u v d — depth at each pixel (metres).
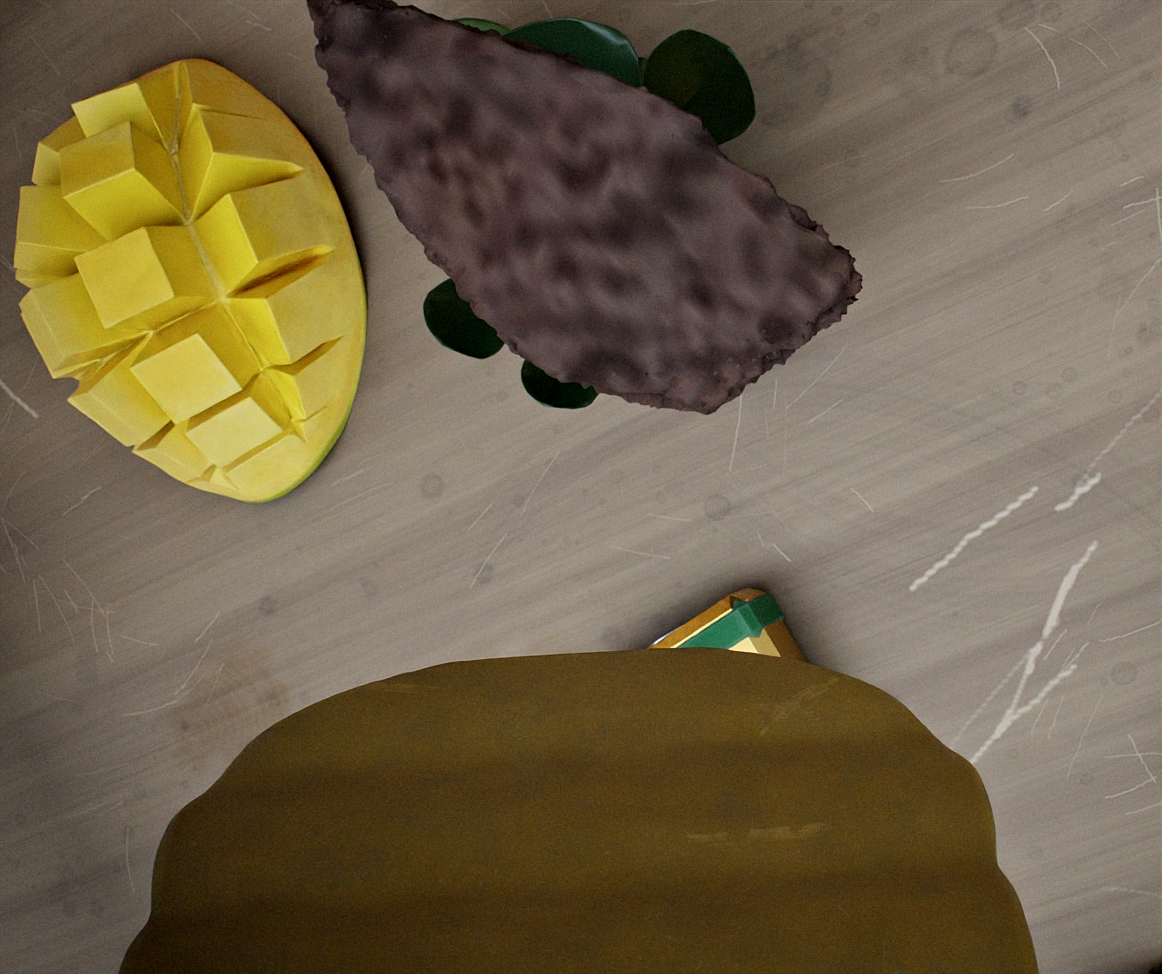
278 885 0.202
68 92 0.529
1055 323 0.439
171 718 0.527
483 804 0.214
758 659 0.242
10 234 0.538
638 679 0.238
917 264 0.449
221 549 0.518
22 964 0.552
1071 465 0.440
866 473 0.456
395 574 0.500
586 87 0.376
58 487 0.536
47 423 0.537
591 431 0.479
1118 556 0.437
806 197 0.458
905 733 0.229
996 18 0.440
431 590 0.497
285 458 0.496
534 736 0.228
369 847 0.207
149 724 0.530
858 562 0.458
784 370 0.462
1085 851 0.443
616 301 0.383
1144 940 0.439
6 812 0.550
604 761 0.224
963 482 0.448
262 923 0.196
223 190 0.486
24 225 0.487
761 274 0.382
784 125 0.459
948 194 0.446
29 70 0.533
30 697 0.544
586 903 0.200
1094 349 0.437
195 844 0.207
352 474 0.503
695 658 0.243
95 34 0.524
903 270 0.451
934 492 0.451
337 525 0.506
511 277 0.382
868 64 0.451
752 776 0.219
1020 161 0.440
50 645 0.541
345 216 0.494
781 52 0.458
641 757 0.225
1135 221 0.432
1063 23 0.435
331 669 0.509
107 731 0.535
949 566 0.450
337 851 0.206
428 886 0.203
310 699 0.511
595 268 0.382
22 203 0.489
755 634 0.450
